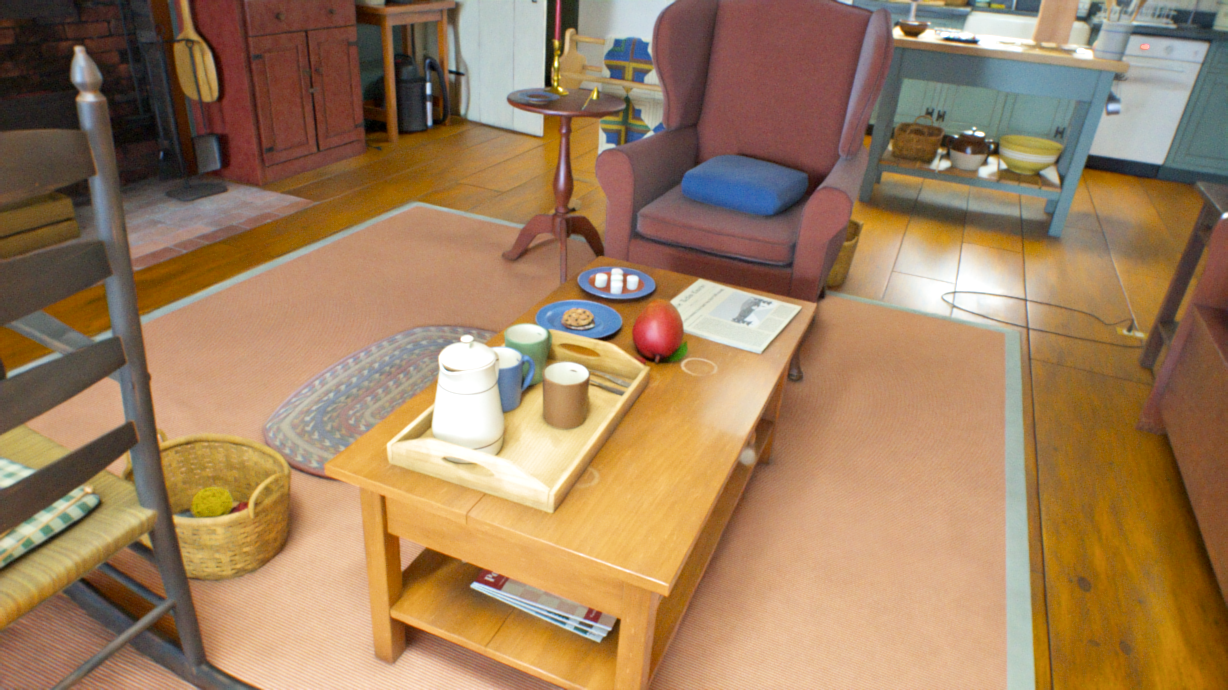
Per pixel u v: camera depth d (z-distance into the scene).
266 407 2.295
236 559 1.689
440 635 1.461
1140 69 5.189
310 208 3.796
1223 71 5.041
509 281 3.195
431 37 5.485
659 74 2.794
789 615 1.734
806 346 2.872
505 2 5.064
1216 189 2.624
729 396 1.618
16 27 3.314
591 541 1.213
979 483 2.211
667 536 1.235
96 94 0.982
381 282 3.101
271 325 2.731
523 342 1.539
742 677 1.582
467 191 4.191
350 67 4.383
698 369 1.707
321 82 4.216
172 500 1.866
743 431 1.508
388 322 2.811
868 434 2.390
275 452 1.817
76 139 0.980
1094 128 3.949
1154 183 5.347
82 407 2.233
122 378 1.165
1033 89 3.995
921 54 4.123
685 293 2.032
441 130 5.289
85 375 1.080
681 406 1.571
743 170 2.676
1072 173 4.061
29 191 0.929
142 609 1.629
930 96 5.724
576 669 1.399
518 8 5.028
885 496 2.129
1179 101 5.177
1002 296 3.430
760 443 2.055
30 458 1.372
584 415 1.472
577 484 1.332
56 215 3.188
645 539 1.225
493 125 5.514
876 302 3.263
